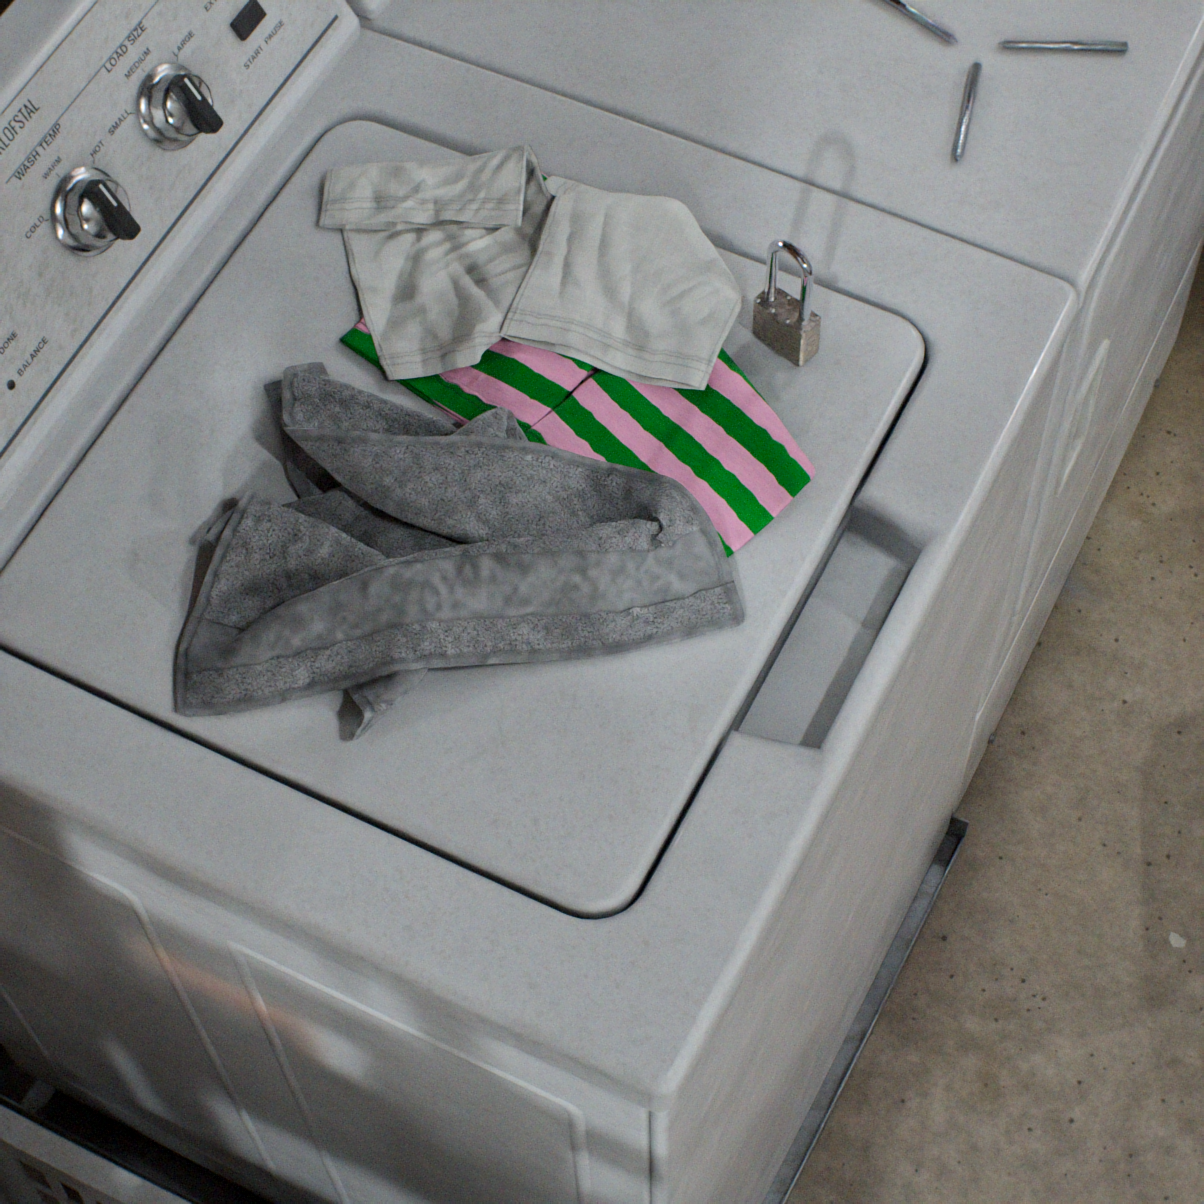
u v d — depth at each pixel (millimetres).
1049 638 2541
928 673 1701
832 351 1601
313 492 1550
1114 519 2614
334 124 1729
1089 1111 2275
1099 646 2534
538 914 1407
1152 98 1723
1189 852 2410
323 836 1436
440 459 1511
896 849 1997
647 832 1429
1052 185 1681
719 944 1395
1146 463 2650
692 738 1459
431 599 1470
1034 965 2355
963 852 2419
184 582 1523
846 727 1464
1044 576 2272
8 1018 2102
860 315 1617
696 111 1723
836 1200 2240
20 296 1546
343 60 1754
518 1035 1379
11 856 1616
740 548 1525
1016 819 2436
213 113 1612
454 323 1600
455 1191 1808
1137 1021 2320
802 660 1537
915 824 2062
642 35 1763
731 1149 1780
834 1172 2254
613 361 1583
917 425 1574
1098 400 2058
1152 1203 2226
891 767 1722
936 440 1568
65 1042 2062
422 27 1774
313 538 1505
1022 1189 2238
